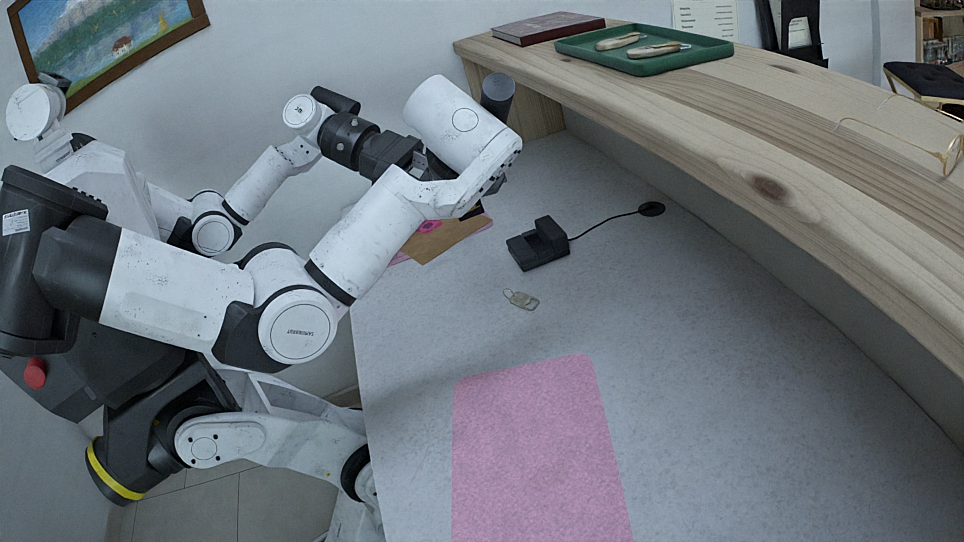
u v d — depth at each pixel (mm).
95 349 445
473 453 642
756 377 613
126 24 953
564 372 720
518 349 786
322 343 458
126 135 1116
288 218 1412
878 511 393
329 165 1373
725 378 630
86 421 1505
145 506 1559
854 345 590
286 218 1410
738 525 459
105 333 449
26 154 995
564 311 831
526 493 573
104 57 971
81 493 1337
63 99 436
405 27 1237
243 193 795
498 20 1297
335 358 1711
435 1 1221
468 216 774
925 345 226
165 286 365
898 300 245
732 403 594
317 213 1433
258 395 728
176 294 372
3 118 903
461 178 487
